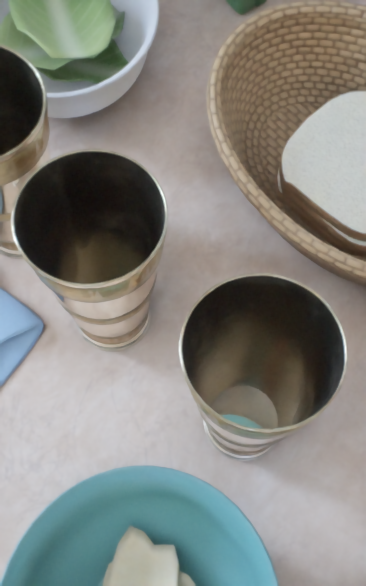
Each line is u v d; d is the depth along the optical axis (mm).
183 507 497
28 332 577
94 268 566
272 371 524
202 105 664
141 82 673
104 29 616
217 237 614
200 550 503
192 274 601
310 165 592
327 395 424
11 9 604
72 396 561
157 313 587
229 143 562
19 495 534
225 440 476
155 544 513
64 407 558
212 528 494
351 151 597
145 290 482
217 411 551
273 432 396
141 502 501
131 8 656
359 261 525
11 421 554
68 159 463
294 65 646
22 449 546
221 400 554
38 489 535
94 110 618
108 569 497
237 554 484
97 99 602
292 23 621
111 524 504
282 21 618
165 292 594
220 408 552
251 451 509
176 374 568
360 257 600
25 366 570
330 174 589
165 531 509
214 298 435
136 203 491
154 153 645
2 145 569
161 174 637
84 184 485
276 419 549
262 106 652
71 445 547
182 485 471
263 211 541
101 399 560
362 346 578
